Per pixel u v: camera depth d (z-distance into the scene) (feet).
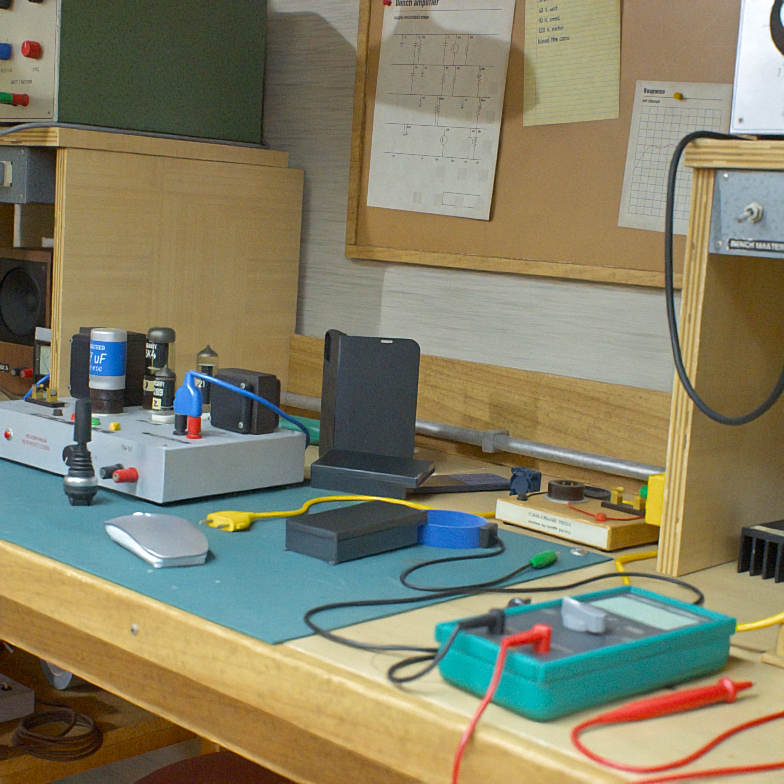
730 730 2.396
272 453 4.147
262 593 3.074
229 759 4.206
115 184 4.958
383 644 2.790
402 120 5.268
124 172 4.980
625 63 4.571
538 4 4.800
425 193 5.211
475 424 5.017
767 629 3.076
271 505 3.993
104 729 5.455
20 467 4.307
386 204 5.357
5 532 3.472
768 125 3.286
